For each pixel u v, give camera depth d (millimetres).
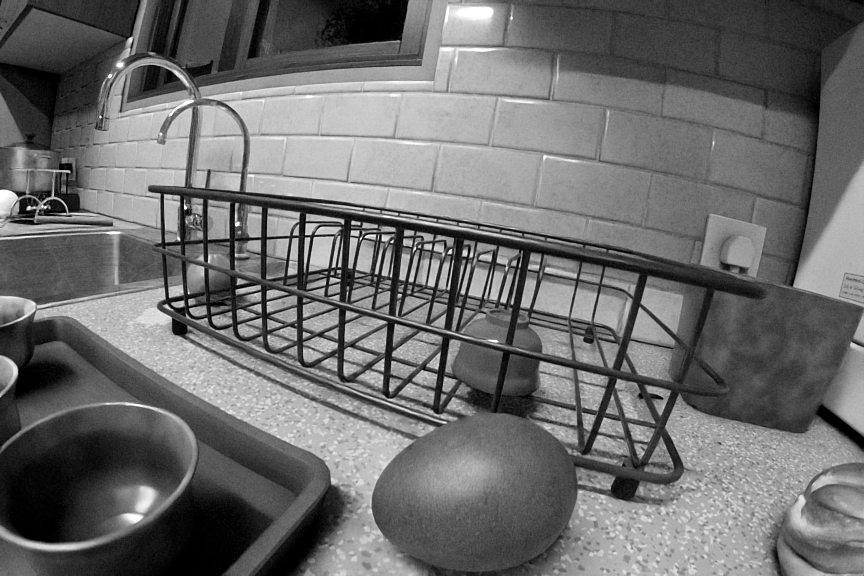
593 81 425
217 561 90
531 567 116
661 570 112
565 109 443
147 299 320
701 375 261
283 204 183
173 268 584
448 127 499
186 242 284
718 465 185
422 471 105
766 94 347
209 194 203
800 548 92
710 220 390
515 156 475
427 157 516
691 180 402
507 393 213
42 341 176
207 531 101
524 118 462
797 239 358
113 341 221
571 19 418
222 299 304
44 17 550
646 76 400
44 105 986
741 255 361
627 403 269
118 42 791
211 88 667
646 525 138
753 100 354
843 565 71
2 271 420
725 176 384
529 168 471
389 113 526
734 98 363
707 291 124
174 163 720
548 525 96
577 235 462
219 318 314
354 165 557
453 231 154
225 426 143
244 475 134
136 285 346
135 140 778
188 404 150
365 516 133
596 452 199
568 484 106
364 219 167
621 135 424
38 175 741
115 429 95
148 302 312
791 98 333
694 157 395
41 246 491
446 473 102
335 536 120
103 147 854
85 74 889
